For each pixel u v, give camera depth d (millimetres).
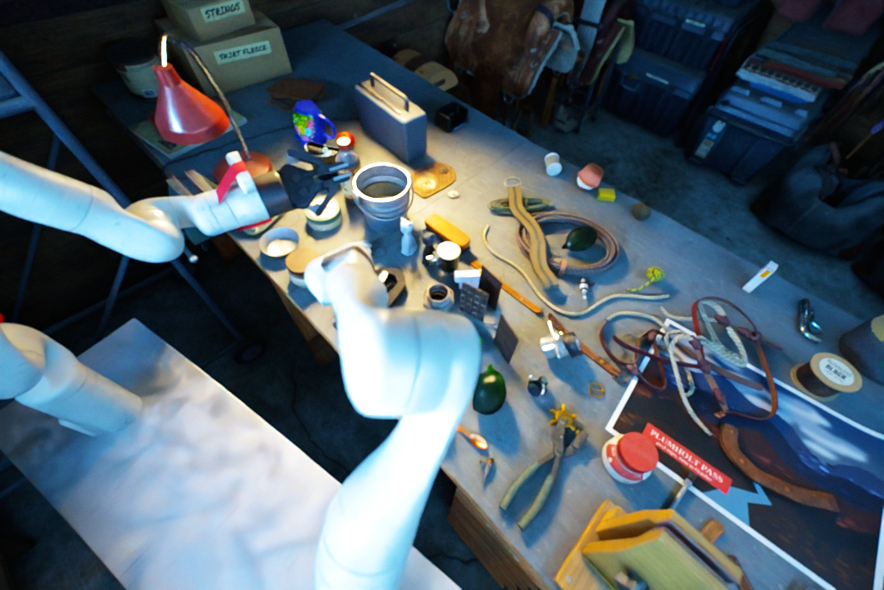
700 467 806
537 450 809
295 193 732
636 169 2888
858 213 2220
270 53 1532
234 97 1504
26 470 847
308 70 1645
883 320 912
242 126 1404
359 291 415
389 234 1140
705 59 2710
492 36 2295
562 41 2309
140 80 1393
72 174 1633
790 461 823
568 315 999
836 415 883
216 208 664
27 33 1348
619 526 624
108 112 1528
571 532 731
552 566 701
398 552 375
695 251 1148
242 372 1872
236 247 2240
